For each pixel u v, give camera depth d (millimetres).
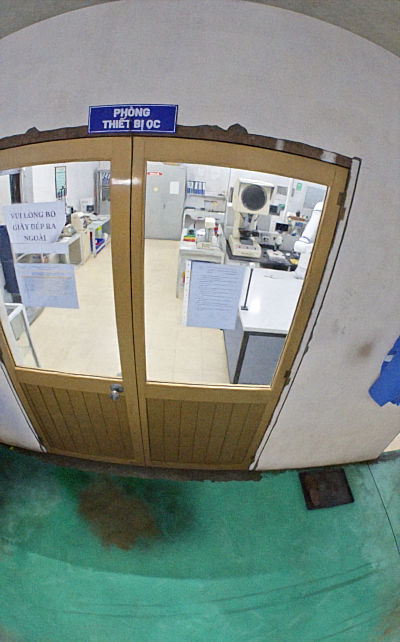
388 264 1015
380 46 487
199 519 1544
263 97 688
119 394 1331
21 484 1505
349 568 1200
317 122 727
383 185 834
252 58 607
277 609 1008
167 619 937
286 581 1178
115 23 492
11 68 515
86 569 1131
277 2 417
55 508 1431
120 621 870
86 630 741
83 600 939
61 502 1480
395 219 905
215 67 630
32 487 1512
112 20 480
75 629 720
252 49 586
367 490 1729
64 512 1425
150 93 674
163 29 532
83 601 933
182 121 734
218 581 1188
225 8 477
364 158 784
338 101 675
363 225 927
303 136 758
